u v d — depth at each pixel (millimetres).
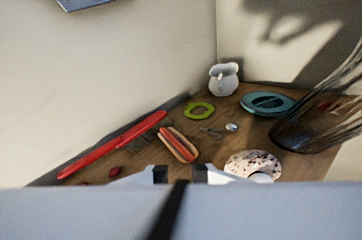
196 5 249
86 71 197
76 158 275
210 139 262
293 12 213
